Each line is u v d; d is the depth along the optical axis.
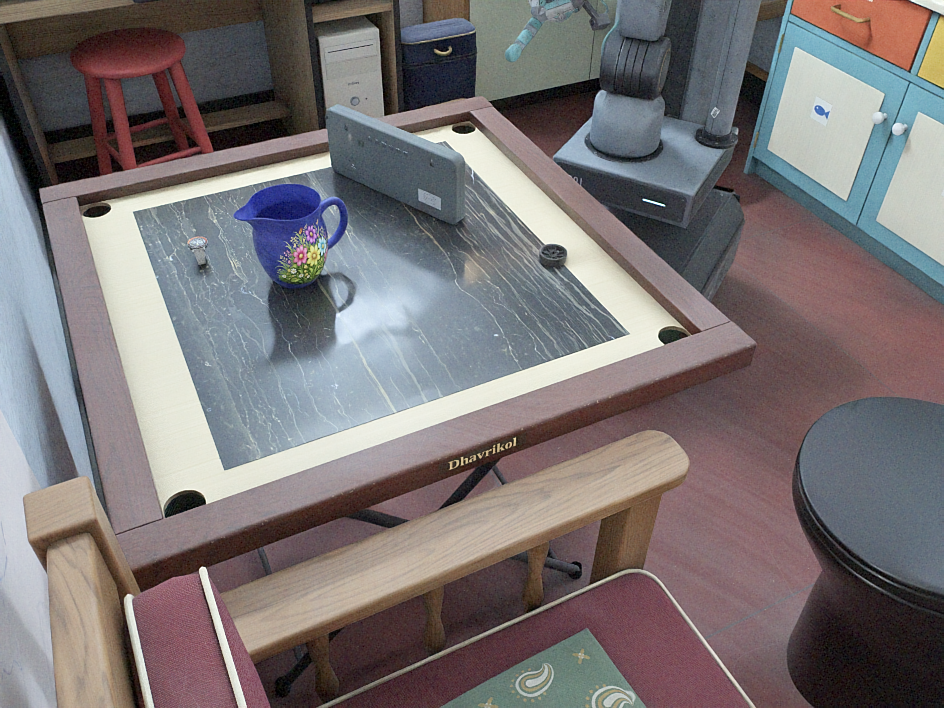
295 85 2.474
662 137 1.800
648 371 1.031
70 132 2.574
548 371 1.057
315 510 0.884
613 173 1.693
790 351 1.996
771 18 2.527
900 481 1.113
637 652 1.013
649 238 1.886
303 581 0.870
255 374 1.047
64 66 2.465
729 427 1.812
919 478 1.116
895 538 1.047
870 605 1.084
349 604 0.851
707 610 1.487
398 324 1.120
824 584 1.258
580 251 1.249
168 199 1.344
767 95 2.426
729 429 1.808
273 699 1.360
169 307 1.142
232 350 1.079
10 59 2.068
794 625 1.467
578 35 2.791
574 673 0.978
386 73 2.448
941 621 1.016
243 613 0.842
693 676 0.995
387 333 1.107
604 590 1.084
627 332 1.113
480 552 0.898
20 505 0.878
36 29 2.336
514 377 1.048
